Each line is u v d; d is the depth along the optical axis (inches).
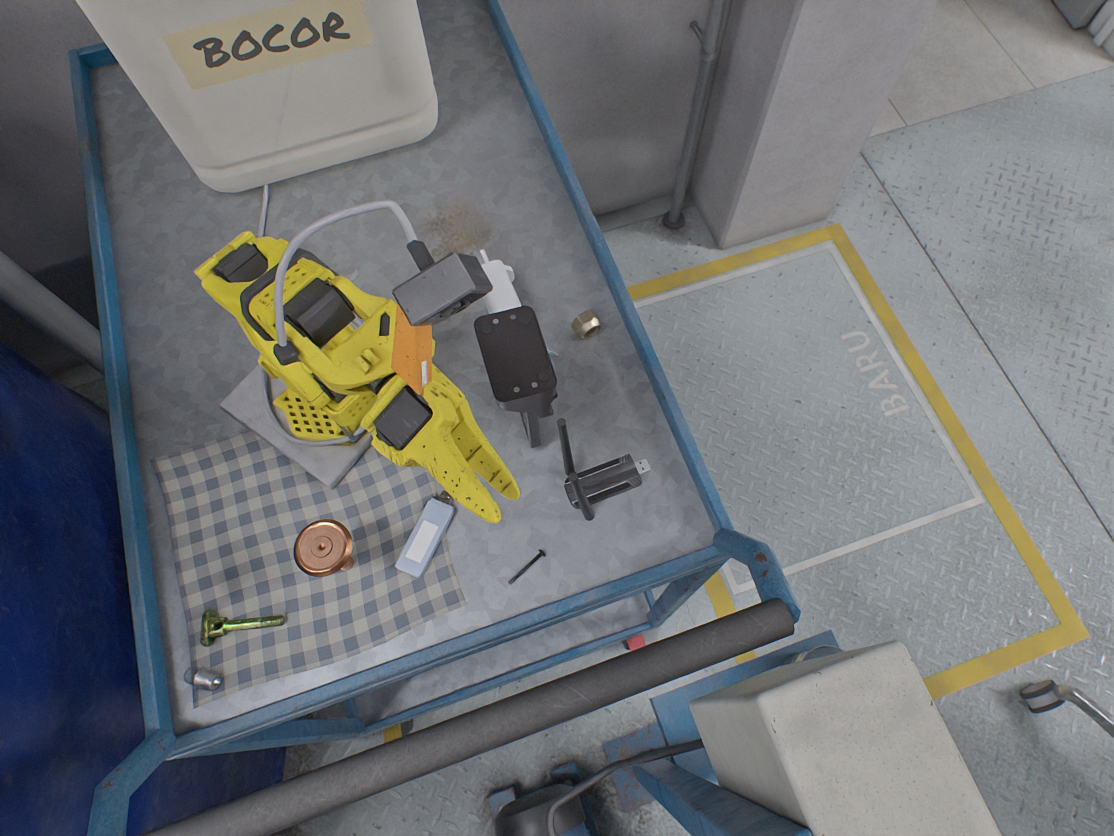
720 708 23.15
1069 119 76.19
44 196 48.47
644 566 26.77
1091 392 63.95
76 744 30.27
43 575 30.12
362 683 24.32
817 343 65.91
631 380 29.73
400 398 16.16
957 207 71.80
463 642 24.80
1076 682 54.63
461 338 30.51
